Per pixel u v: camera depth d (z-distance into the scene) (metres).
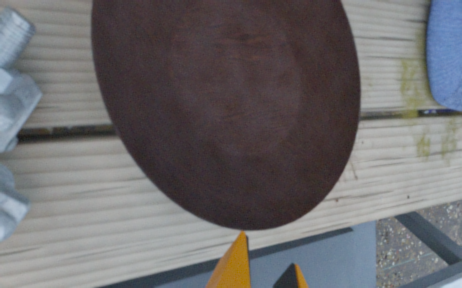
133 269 0.286
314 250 0.901
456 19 0.342
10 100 0.165
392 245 1.480
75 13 0.213
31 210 0.236
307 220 0.361
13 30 0.156
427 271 1.682
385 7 0.322
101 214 0.259
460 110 0.407
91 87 0.230
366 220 0.405
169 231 0.290
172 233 0.292
